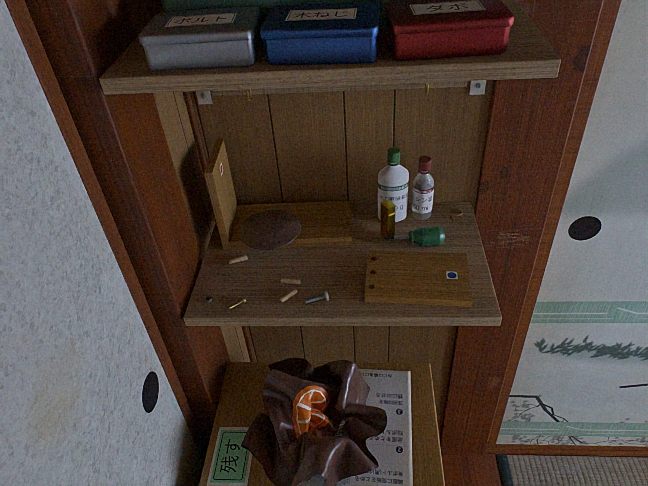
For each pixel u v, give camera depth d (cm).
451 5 51.7
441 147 86.3
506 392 131.5
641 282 105.4
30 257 49.5
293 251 85.7
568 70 76.2
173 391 84.8
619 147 86.4
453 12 50.2
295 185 92.7
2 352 45.5
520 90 78.5
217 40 50.7
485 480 142.7
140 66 54.6
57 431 53.4
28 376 49.0
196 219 87.3
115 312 66.0
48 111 52.6
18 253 47.8
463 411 134.0
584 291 107.8
